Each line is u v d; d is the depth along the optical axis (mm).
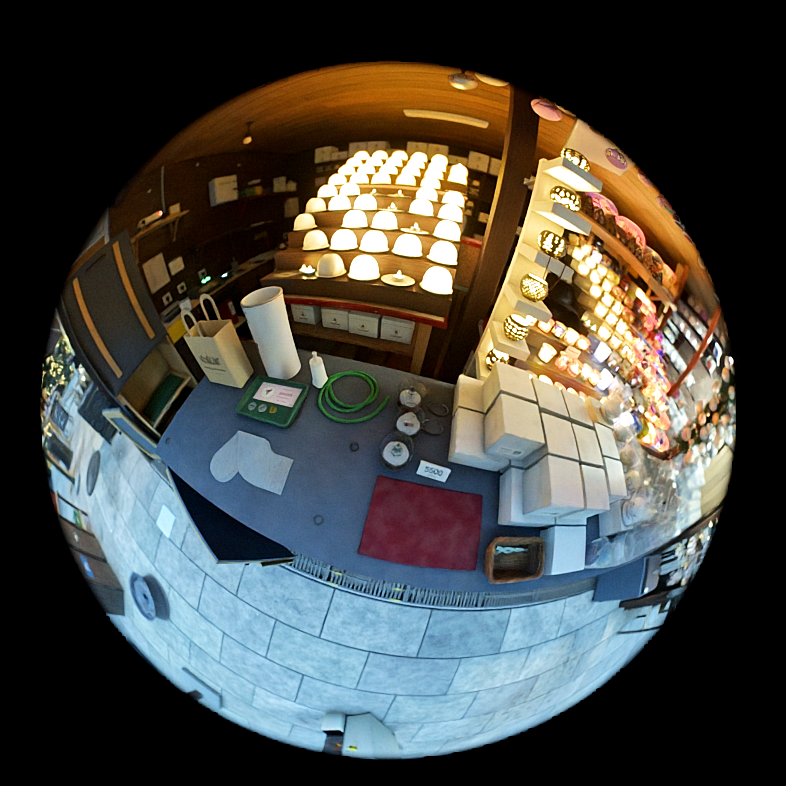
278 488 438
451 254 587
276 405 576
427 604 901
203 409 542
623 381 623
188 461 432
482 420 534
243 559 484
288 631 692
